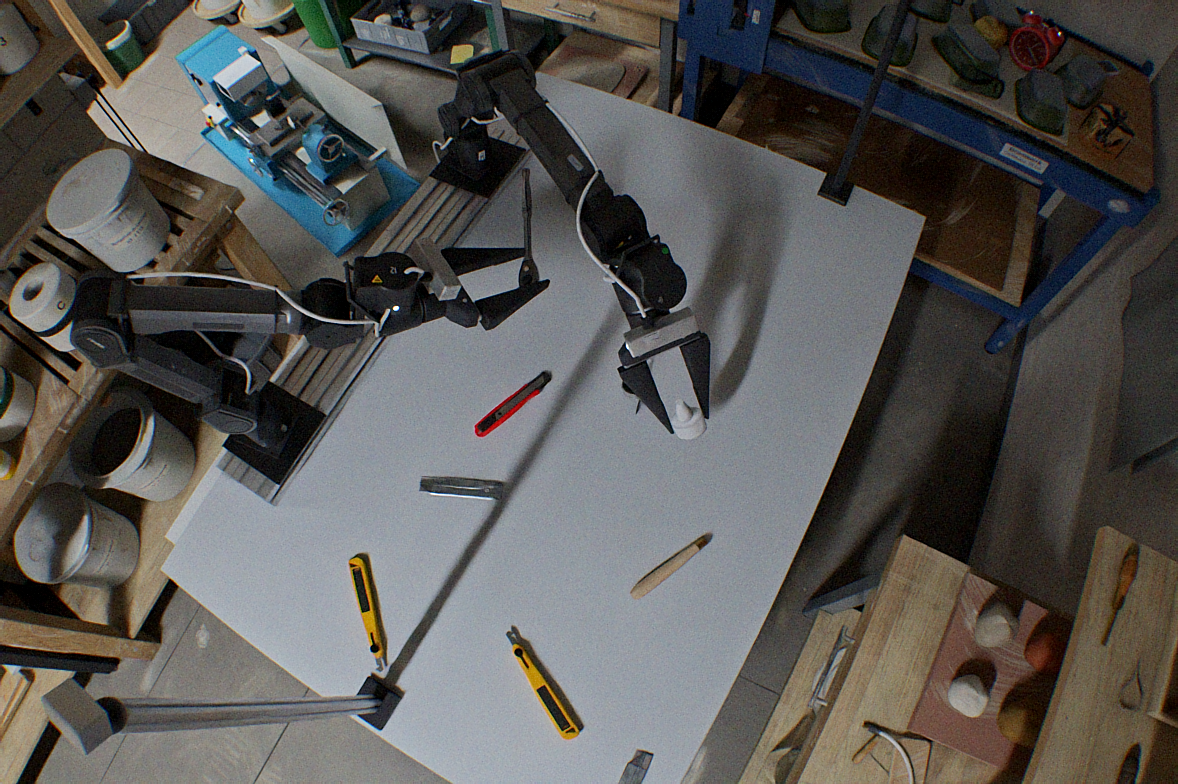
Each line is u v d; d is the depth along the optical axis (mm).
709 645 924
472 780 866
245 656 1809
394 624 958
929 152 2085
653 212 1221
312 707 682
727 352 1101
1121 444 1020
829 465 1017
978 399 1999
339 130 2602
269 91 2434
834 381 1071
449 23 2541
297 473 1057
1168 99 1368
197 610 1867
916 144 2100
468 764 875
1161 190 1306
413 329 1150
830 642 1565
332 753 1695
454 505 1025
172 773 1671
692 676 909
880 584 1112
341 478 1051
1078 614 689
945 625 1052
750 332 1113
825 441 1032
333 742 1708
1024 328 2031
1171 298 982
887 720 1000
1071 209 1937
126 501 1848
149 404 1664
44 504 1565
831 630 1576
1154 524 943
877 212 1202
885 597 1080
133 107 2836
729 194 1230
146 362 749
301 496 1043
